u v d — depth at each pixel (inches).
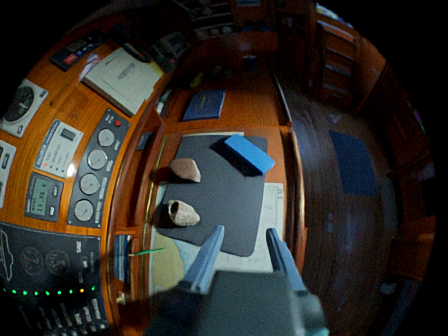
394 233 20.15
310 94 47.18
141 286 15.20
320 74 30.87
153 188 17.72
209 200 14.94
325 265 33.51
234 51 16.32
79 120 5.72
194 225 14.82
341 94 32.06
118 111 9.11
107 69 5.17
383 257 21.47
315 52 21.63
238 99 17.41
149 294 14.75
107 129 8.42
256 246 12.83
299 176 12.02
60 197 5.34
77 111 5.20
